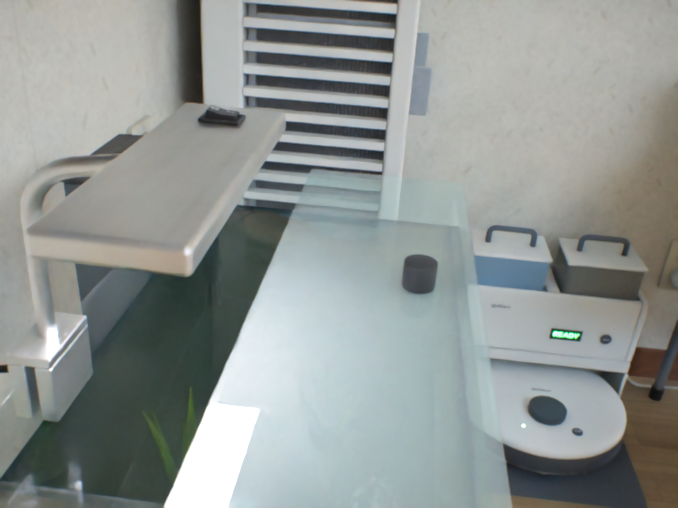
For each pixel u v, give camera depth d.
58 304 0.712
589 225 1.438
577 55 1.288
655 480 1.286
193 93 1.099
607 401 1.341
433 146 1.399
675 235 1.426
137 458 0.345
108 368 0.410
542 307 1.341
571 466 1.222
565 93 1.322
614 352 1.368
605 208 1.417
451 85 1.340
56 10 0.646
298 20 0.926
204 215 0.249
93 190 0.262
